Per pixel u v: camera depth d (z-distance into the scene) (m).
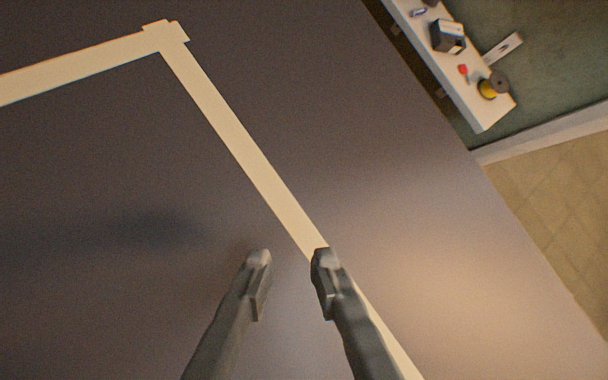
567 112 0.424
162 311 0.201
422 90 0.327
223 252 0.222
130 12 0.246
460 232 0.295
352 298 0.120
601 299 1.485
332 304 0.124
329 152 0.271
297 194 0.252
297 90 0.277
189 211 0.222
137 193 0.214
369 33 0.324
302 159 0.261
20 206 0.191
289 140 0.262
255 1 0.288
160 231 0.212
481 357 0.267
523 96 0.461
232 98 0.255
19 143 0.199
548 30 0.389
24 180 0.195
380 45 0.325
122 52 0.235
